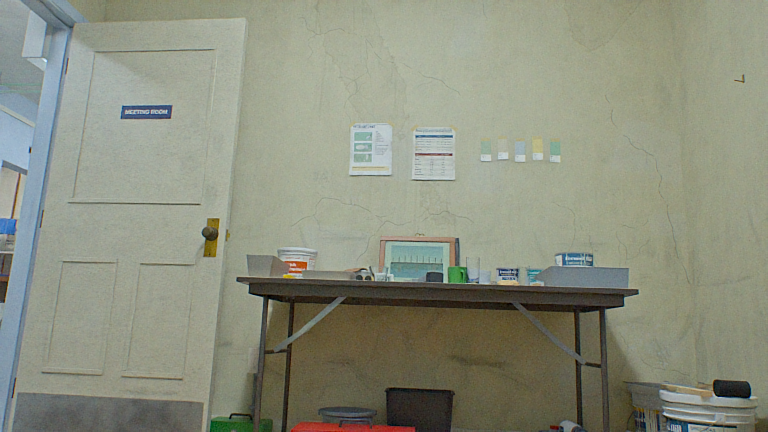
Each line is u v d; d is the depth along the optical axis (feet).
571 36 9.878
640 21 9.833
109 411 8.301
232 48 9.328
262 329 7.427
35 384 8.519
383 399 8.872
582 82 9.688
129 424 8.228
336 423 7.664
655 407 7.657
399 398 8.003
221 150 8.969
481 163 9.535
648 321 8.796
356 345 9.077
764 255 6.909
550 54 9.840
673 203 9.140
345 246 9.427
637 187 9.241
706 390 6.538
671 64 9.627
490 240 9.254
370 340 9.076
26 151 19.288
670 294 8.853
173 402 8.221
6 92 17.236
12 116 18.615
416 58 10.027
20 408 8.464
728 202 7.773
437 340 8.992
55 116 9.628
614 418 8.547
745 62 7.420
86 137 9.293
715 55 8.217
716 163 8.124
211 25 9.464
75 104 9.447
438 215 9.409
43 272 8.883
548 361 8.792
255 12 10.477
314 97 10.029
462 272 8.030
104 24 9.709
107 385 8.389
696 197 8.718
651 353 8.696
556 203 9.293
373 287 7.312
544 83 9.739
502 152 9.541
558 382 8.717
